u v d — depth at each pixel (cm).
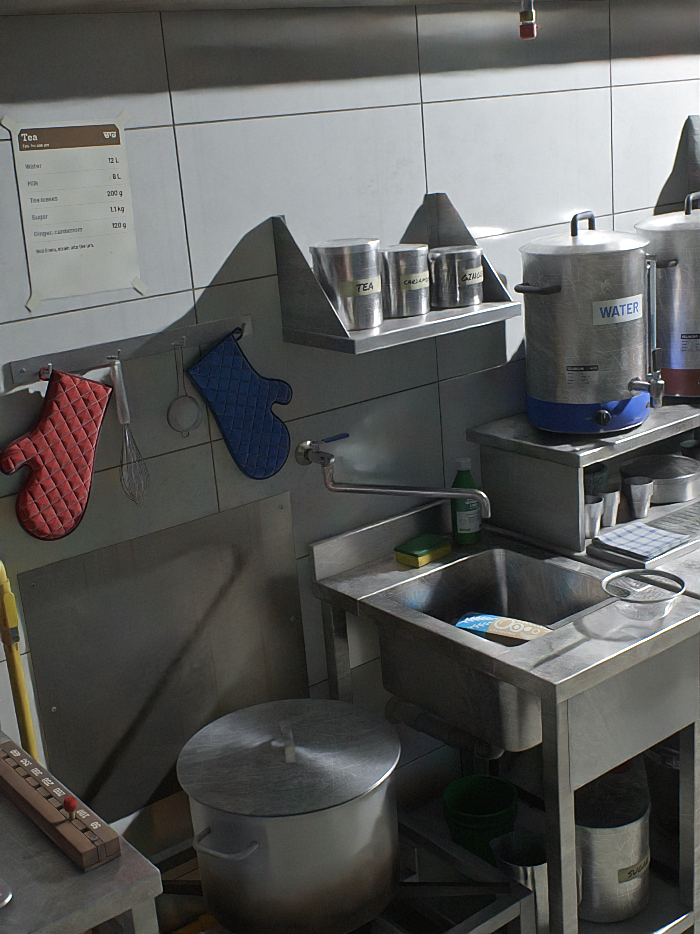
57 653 225.4
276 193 236.8
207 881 212.8
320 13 235.5
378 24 244.3
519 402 289.6
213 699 249.5
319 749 214.7
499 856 242.4
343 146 244.5
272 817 197.3
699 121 306.2
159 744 243.2
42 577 220.6
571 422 263.4
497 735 225.1
